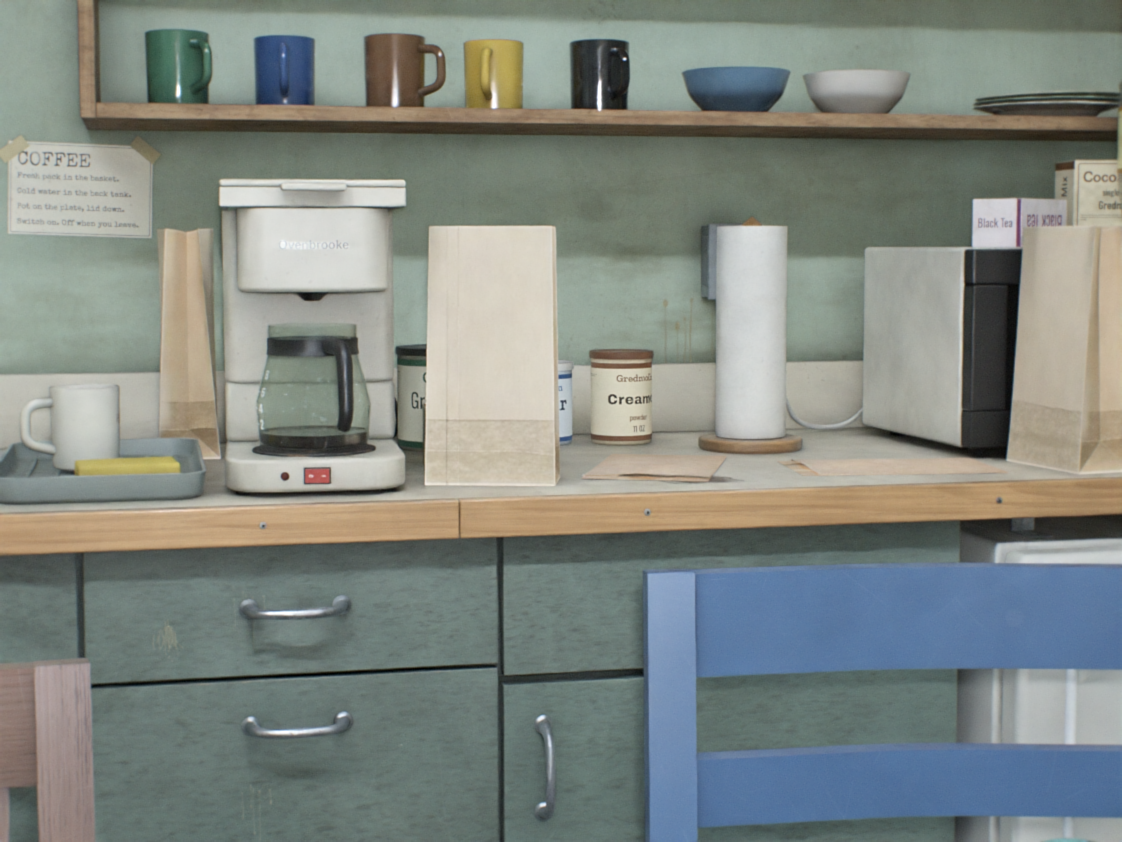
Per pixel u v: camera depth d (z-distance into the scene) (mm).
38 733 1164
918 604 1357
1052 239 2246
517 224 2649
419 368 2437
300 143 2573
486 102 2463
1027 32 2793
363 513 1967
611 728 2081
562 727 2069
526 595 2046
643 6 2661
